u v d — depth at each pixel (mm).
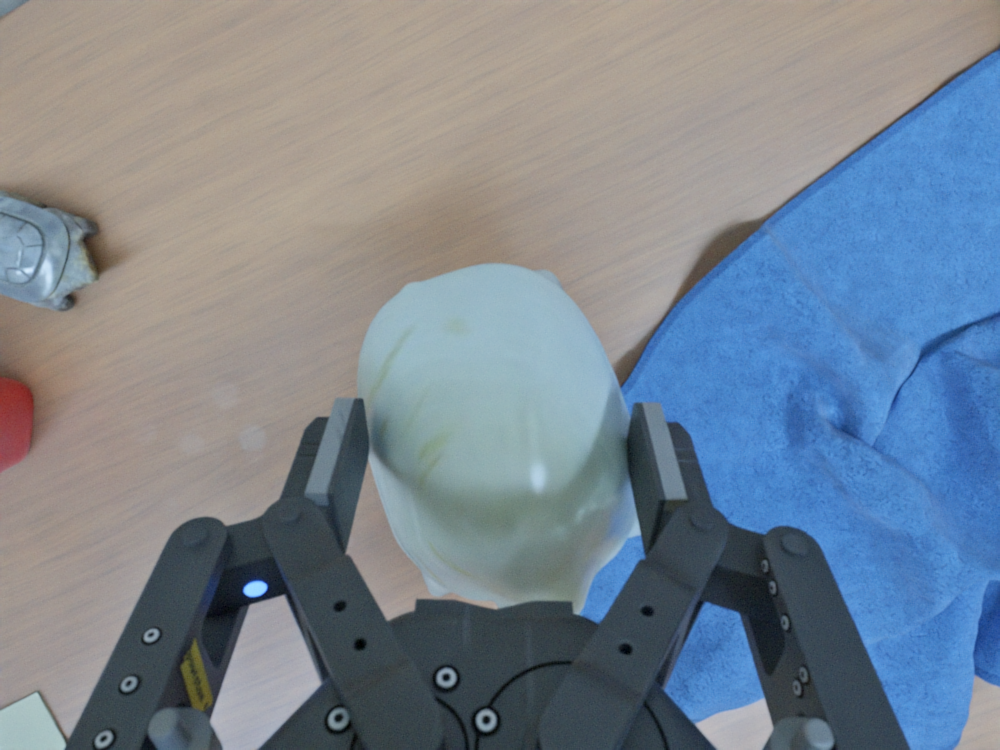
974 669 287
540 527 169
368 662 114
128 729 110
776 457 296
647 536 164
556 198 299
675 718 114
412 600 313
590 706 106
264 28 303
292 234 308
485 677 118
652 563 137
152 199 311
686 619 129
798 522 286
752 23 289
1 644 329
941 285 287
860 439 282
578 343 186
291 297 309
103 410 318
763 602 145
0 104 314
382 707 106
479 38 297
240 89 305
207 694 132
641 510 171
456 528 172
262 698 321
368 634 118
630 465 186
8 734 329
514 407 169
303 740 110
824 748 109
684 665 295
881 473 269
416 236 304
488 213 301
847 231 288
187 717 119
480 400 170
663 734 111
